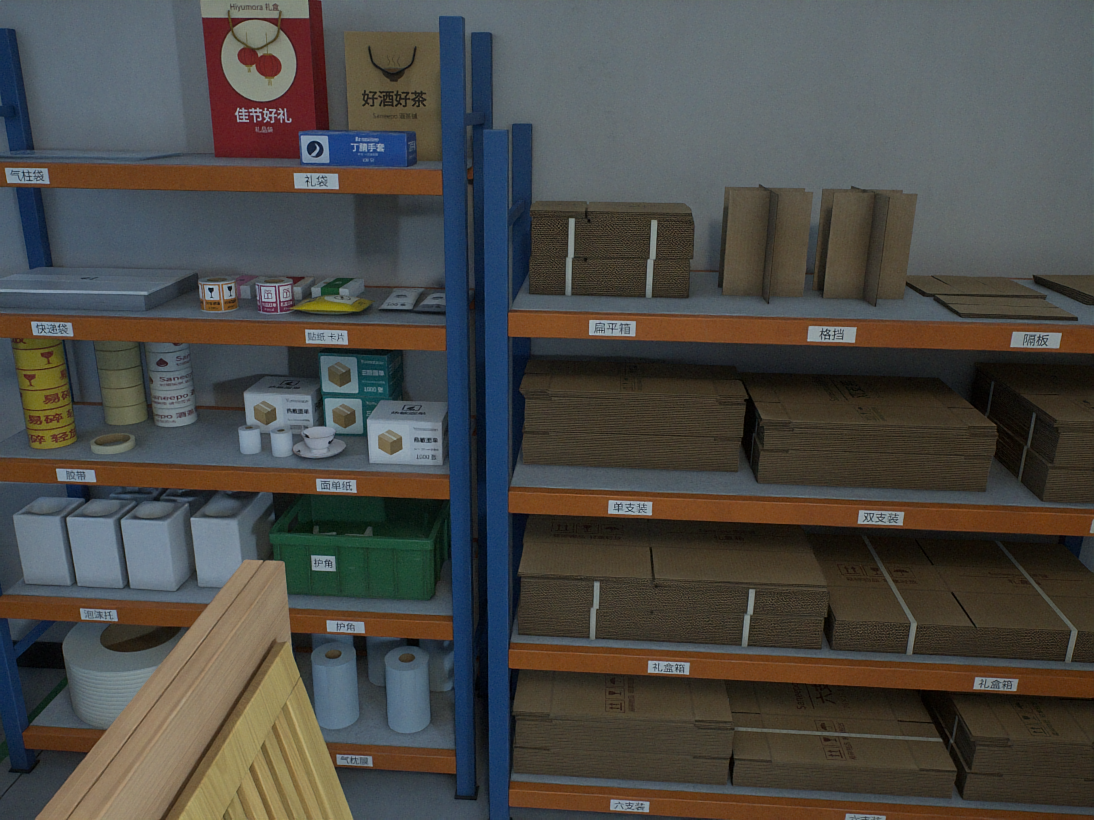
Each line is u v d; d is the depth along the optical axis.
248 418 2.283
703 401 1.980
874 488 1.956
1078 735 2.096
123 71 2.234
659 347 2.359
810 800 2.140
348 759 2.287
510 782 2.184
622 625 2.067
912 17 2.077
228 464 2.092
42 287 2.062
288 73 2.044
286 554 2.210
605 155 2.218
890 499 1.903
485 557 2.544
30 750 2.372
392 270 2.344
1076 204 2.180
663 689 2.240
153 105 2.254
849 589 2.148
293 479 2.054
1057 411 1.897
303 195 2.299
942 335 1.753
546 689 2.235
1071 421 1.844
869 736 2.233
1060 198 2.178
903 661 2.017
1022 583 2.185
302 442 2.195
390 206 2.293
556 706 2.172
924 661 2.015
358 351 2.235
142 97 2.250
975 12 2.065
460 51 1.743
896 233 1.920
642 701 2.194
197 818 0.597
